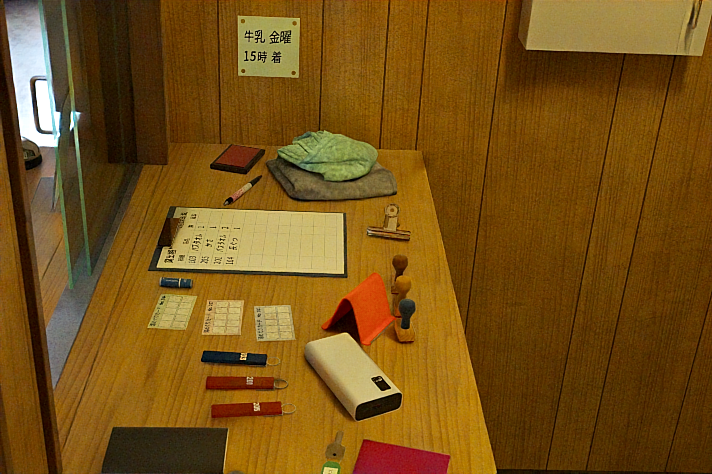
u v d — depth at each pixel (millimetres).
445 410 1243
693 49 1828
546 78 1935
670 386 2319
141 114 1815
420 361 1336
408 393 1271
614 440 2395
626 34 1809
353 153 1764
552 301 2191
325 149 1761
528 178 2040
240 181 1821
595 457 2419
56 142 1331
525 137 1995
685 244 2131
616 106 1969
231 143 1979
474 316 2204
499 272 2149
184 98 1929
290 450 1160
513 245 2117
